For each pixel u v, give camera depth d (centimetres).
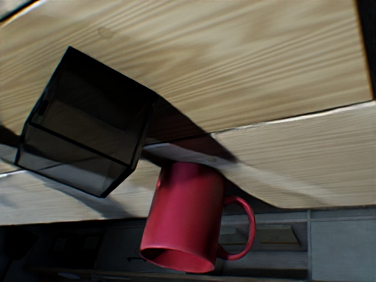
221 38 22.5
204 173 35.9
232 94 26.7
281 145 31.0
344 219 187.3
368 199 36.1
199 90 27.0
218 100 27.6
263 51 22.7
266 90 25.7
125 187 45.2
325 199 37.9
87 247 296.3
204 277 209.0
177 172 36.0
